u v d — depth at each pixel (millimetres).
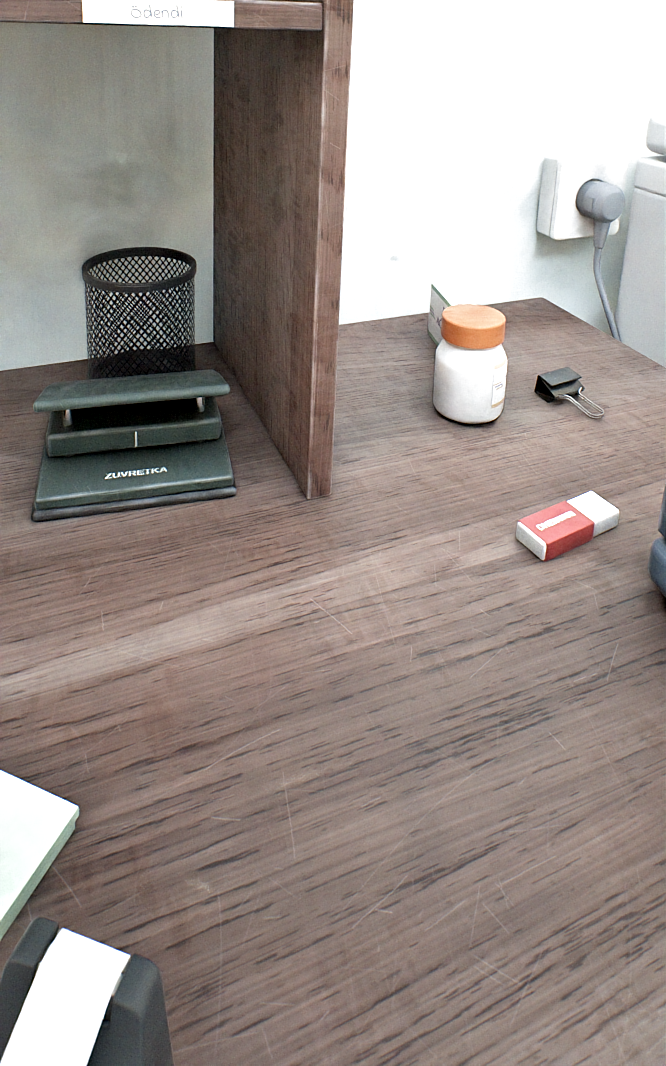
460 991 231
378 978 233
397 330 700
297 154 435
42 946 184
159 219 631
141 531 423
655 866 267
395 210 720
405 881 260
